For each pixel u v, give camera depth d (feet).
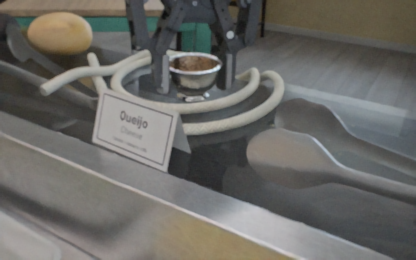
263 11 12.508
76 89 1.343
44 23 1.589
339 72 10.255
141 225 0.917
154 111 0.958
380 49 12.190
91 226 1.034
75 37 1.619
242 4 1.287
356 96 8.884
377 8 11.954
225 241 0.791
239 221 0.795
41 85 1.311
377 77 9.999
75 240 1.110
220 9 1.218
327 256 0.719
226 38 1.271
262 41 12.642
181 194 0.867
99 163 0.966
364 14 12.207
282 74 10.014
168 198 0.853
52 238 1.152
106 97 1.035
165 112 0.941
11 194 1.197
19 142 1.050
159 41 1.185
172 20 1.167
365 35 12.443
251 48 11.935
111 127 1.033
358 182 0.828
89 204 0.994
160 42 1.187
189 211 0.819
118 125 1.020
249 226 0.783
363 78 9.910
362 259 0.714
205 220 0.800
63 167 0.985
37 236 1.068
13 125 1.125
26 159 1.063
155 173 0.935
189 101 1.316
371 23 12.211
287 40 12.821
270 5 13.603
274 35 13.327
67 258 1.087
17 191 1.169
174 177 0.923
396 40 12.051
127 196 0.898
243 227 0.780
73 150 1.015
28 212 1.189
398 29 11.900
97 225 1.016
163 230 0.881
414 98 8.869
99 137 1.058
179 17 1.173
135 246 0.966
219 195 0.867
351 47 12.301
